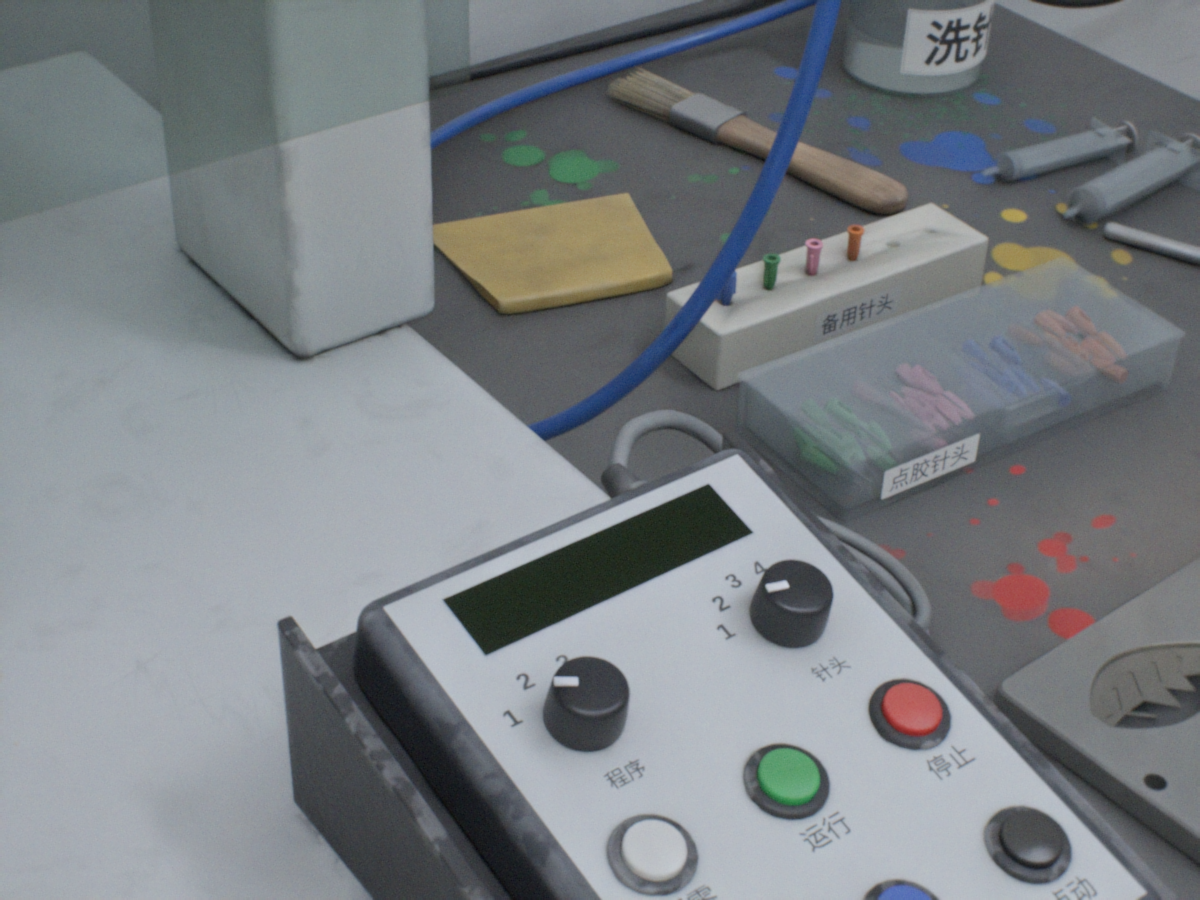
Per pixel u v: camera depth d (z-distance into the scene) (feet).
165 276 2.453
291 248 2.214
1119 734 2.186
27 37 3.071
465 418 2.226
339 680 1.644
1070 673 2.265
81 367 2.285
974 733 1.583
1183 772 2.142
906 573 2.411
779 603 1.588
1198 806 2.101
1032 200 3.261
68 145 2.725
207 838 1.706
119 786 1.752
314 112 2.134
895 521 2.549
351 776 1.593
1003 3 4.475
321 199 2.199
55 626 1.921
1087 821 1.544
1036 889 1.488
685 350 2.807
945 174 3.325
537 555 1.642
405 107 2.206
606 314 2.934
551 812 1.468
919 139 3.427
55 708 1.829
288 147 2.139
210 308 2.397
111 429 2.188
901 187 3.204
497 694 1.536
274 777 1.767
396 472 2.140
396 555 2.025
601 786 1.491
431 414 2.230
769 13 3.643
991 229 3.178
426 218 2.307
